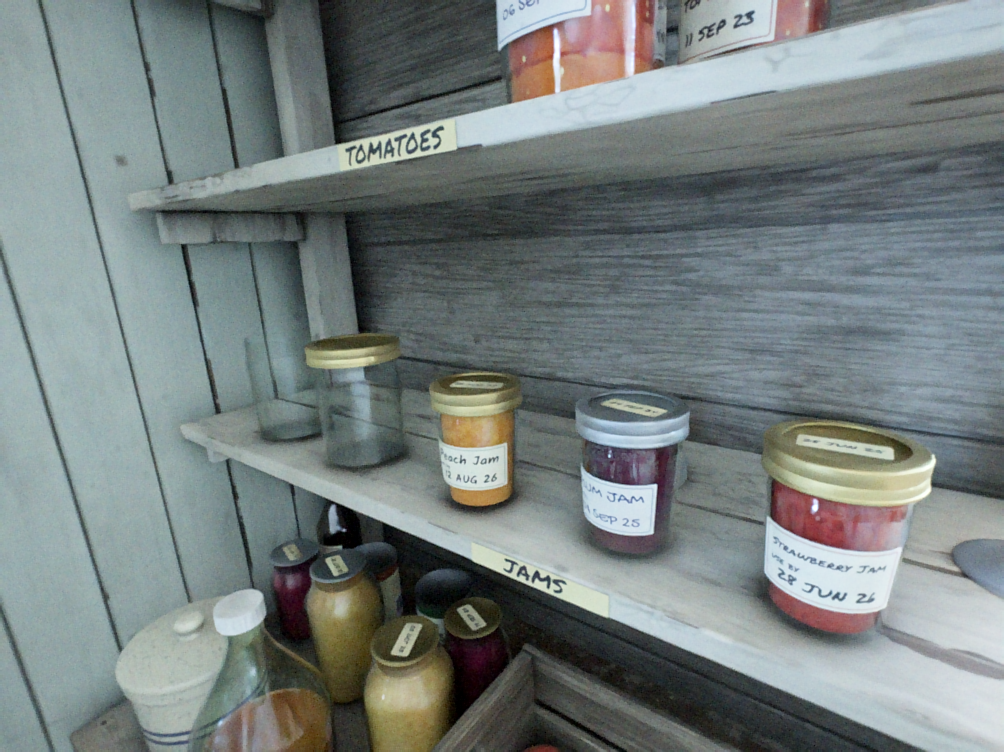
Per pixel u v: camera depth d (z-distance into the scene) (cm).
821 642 27.2
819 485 24.7
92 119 58.4
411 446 56.2
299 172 39.5
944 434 44.6
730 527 38.1
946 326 42.2
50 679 62.3
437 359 78.4
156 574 70.2
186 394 70.2
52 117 55.7
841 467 24.1
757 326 50.7
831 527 25.4
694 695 65.7
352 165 35.8
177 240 61.5
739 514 39.9
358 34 71.8
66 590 62.4
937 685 24.4
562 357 65.0
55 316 58.1
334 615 60.3
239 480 77.7
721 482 45.0
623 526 33.7
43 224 56.3
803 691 25.9
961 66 18.0
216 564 76.6
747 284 50.3
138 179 62.6
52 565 60.9
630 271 57.0
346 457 54.1
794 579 27.2
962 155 39.2
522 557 35.7
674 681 67.0
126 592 67.6
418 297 77.5
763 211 48.0
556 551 36.2
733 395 53.7
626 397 37.0
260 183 42.9
